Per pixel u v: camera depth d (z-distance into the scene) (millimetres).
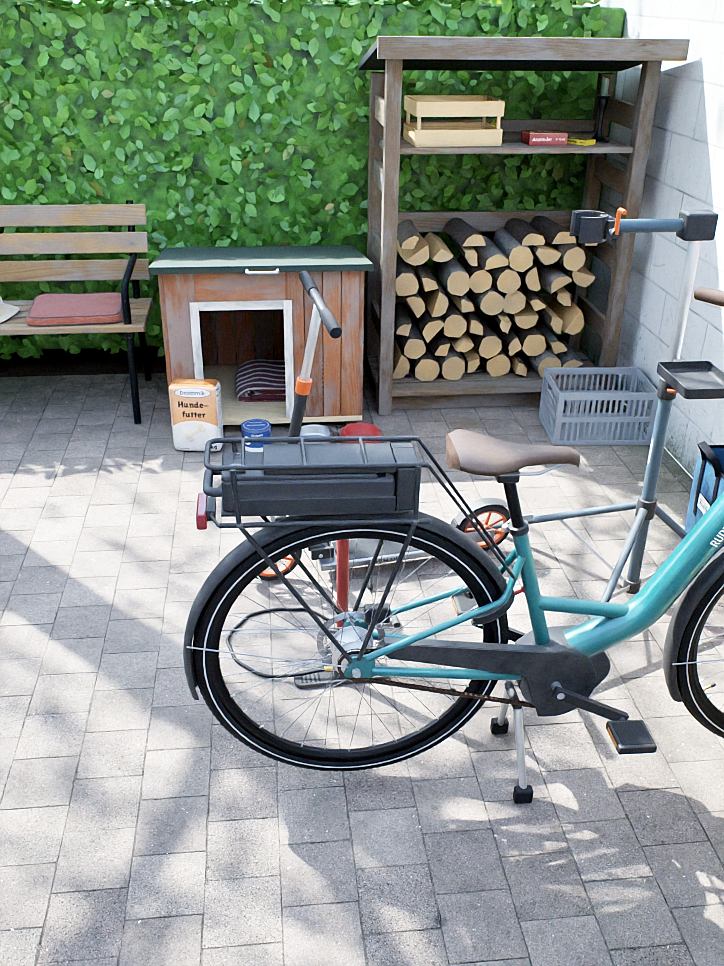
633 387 4161
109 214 4104
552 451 1901
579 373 4120
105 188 4274
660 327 3951
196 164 4281
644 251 4083
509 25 4128
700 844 2121
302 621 2847
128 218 4117
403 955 1869
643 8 3993
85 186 4263
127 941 1888
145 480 3643
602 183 4525
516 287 4129
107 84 4062
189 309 3753
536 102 4268
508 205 4458
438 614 2888
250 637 2775
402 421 4166
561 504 3512
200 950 1873
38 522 3350
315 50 4083
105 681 2591
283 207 4414
